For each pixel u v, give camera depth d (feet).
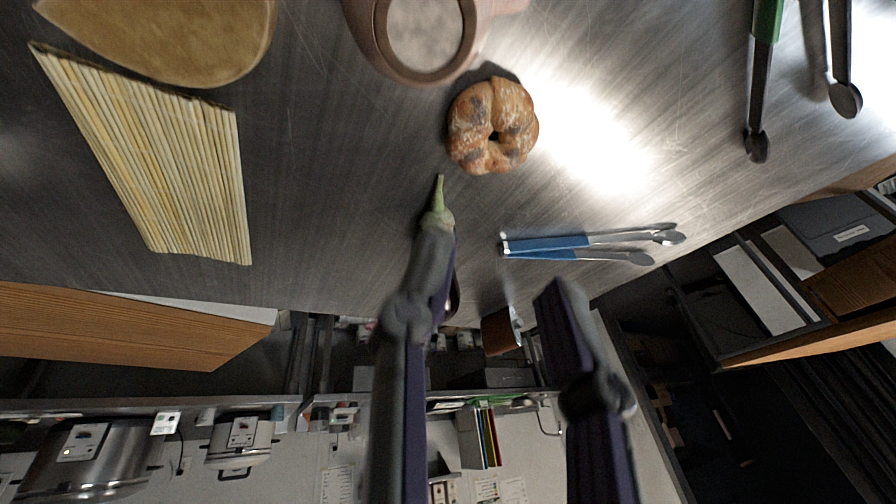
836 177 1.232
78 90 0.628
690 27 0.681
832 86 0.830
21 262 1.163
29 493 3.310
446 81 0.500
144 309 2.153
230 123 0.741
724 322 8.558
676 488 6.687
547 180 1.080
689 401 15.009
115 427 3.879
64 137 0.749
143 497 4.685
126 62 0.557
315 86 0.715
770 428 16.158
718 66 0.768
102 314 2.132
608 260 1.688
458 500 7.054
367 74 0.705
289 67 0.672
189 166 0.834
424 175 1.001
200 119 0.722
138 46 0.535
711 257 8.113
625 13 0.645
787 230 5.920
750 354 3.781
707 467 12.746
